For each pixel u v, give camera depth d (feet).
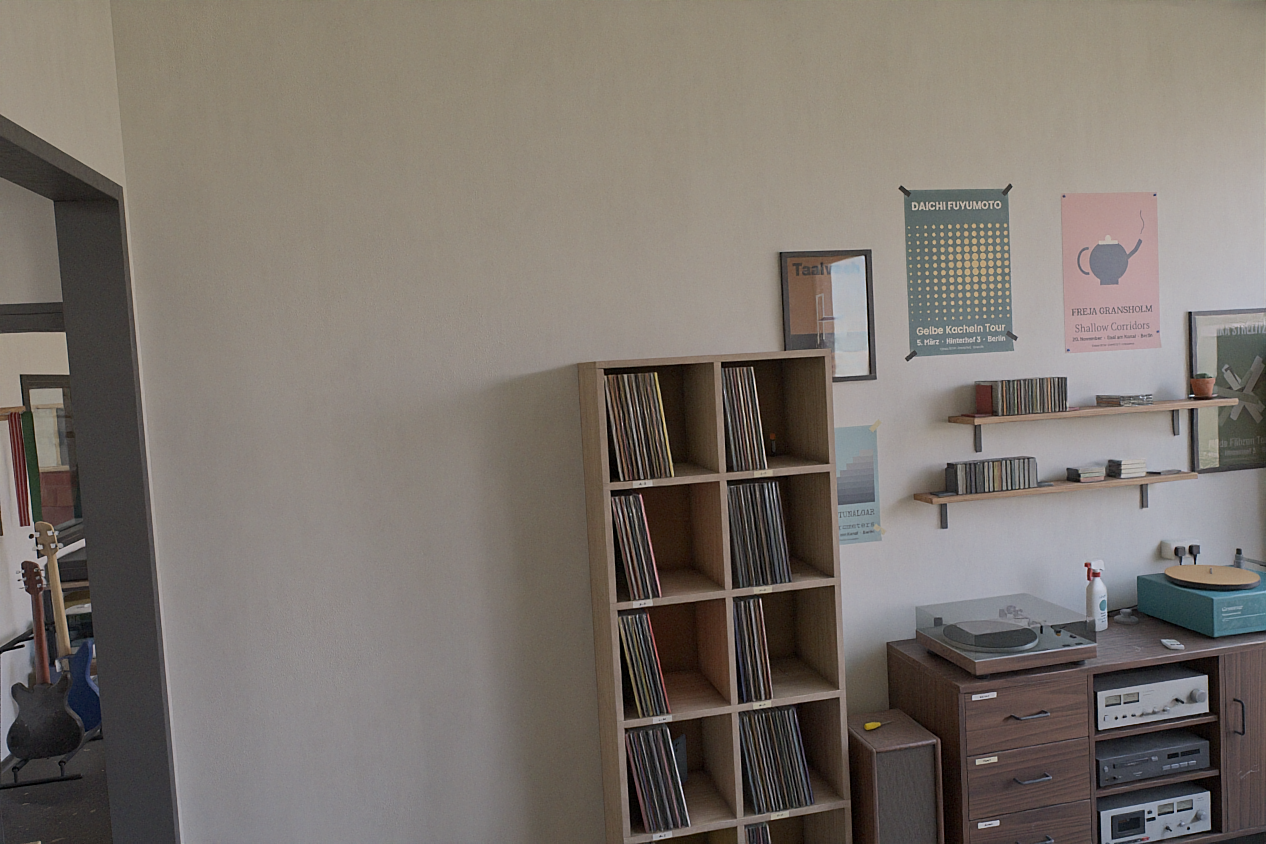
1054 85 10.710
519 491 9.518
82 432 8.267
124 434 8.346
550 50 9.383
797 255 10.023
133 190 8.575
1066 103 10.757
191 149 8.671
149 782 8.528
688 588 8.977
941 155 10.425
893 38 10.228
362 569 9.198
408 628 9.327
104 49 8.226
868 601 10.474
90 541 8.323
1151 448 11.240
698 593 8.761
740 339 9.985
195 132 8.672
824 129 10.093
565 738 9.748
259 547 8.969
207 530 8.855
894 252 10.349
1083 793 9.450
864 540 10.425
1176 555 11.175
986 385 10.295
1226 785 9.865
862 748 9.164
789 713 9.039
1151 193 11.071
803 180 10.065
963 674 9.343
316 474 9.058
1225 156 11.289
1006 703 9.195
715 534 9.016
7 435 15.429
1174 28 11.042
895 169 10.305
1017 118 10.621
